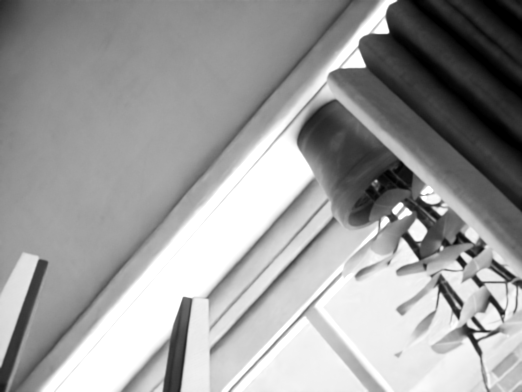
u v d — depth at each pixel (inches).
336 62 39.67
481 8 33.79
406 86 34.50
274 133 40.70
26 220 47.16
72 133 46.35
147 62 44.75
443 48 33.97
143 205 44.18
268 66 41.89
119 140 45.09
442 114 33.74
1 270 47.60
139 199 44.31
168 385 6.74
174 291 45.74
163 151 43.94
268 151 41.58
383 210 38.68
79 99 46.33
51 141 46.88
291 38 41.50
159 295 45.01
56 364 44.25
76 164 46.09
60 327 45.70
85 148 45.93
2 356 6.42
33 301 6.96
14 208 47.56
